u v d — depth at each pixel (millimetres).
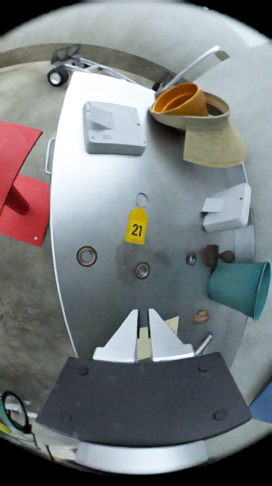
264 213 363
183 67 1098
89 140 214
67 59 647
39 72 719
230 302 306
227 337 460
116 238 259
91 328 231
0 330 684
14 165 300
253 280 256
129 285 268
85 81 223
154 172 302
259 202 375
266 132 278
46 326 879
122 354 76
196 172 371
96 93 238
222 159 303
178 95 277
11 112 699
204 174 389
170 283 314
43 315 879
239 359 388
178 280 325
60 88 890
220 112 282
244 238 428
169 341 87
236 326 432
